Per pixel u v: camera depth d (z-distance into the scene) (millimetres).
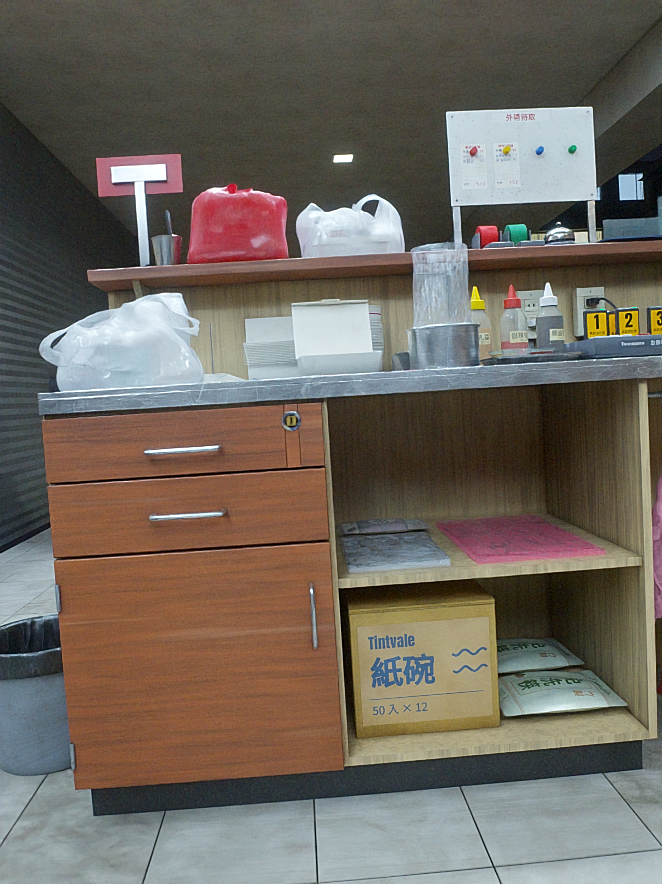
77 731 1355
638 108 4803
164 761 1366
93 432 1328
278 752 1375
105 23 4039
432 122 5888
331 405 1921
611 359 1360
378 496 1940
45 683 1594
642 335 1401
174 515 1305
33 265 5447
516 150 1930
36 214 5596
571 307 1935
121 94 4985
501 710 1565
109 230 7874
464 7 4110
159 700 1359
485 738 1443
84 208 6936
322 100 5315
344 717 1398
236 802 1447
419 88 5202
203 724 1366
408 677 1475
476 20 4266
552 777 1474
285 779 1449
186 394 1327
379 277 1907
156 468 1336
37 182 5642
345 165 6870
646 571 1409
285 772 1378
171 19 4047
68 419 1324
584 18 4305
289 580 1357
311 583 1352
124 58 4468
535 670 1729
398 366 1923
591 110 1933
